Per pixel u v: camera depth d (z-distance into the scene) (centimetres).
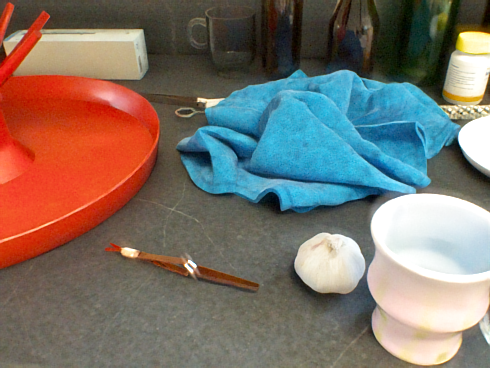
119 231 43.1
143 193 47.9
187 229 43.1
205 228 43.1
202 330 33.8
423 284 26.3
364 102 55.9
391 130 50.0
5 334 33.9
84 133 57.7
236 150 50.7
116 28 80.2
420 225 32.0
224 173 46.4
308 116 46.2
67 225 40.2
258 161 47.7
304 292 36.5
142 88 70.1
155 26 79.1
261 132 53.5
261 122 53.2
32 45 43.0
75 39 69.8
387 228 30.8
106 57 70.8
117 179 49.2
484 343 32.4
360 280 37.4
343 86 54.0
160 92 68.8
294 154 45.9
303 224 43.3
